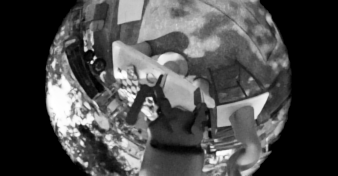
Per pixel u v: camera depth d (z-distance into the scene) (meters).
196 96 0.141
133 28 0.873
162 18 0.683
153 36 0.885
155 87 0.101
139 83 0.415
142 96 0.085
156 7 0.588
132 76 0.380
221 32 0.548
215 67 0.840
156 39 0.902
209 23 0.545
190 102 0.355
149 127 0.067
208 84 0.974
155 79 0.337
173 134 0.069
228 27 0.466
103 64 1.719
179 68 0.968
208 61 0.836
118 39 1.090
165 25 0.738
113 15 0.736
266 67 0.370
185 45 0.828
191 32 0.698
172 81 0.316
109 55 1.495
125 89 0.539
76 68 0.708
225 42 0.596
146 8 0.616
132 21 0.792
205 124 0.105
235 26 0.408
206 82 0.959
